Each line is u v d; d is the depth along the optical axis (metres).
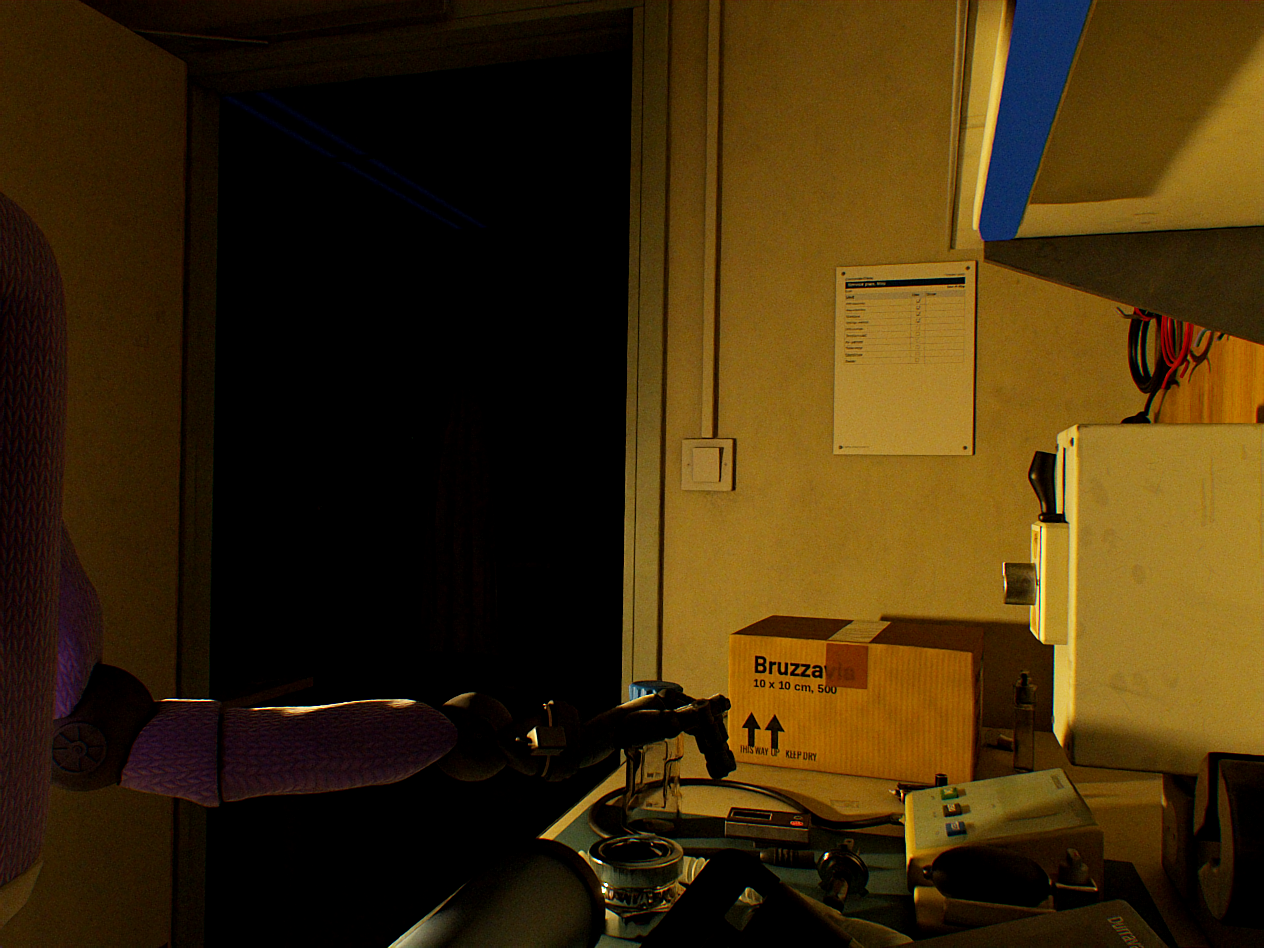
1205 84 0.612
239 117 4.216
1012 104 0.558
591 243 6.262
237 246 5.424
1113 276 0.955
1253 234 0.922
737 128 1.735
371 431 6.746
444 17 1.864
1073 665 0.878
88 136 1.804
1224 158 0.743
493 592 3.741
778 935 0.473
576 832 1.037
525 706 4.224
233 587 3.964
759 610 1.717
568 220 5.737
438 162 4.755
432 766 4.100
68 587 0.747
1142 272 0.948
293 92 3.828
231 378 3.976
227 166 4.869
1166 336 1.283
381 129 4.329
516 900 0.630
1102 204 0.864
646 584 1.761
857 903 0.869
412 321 6.695
